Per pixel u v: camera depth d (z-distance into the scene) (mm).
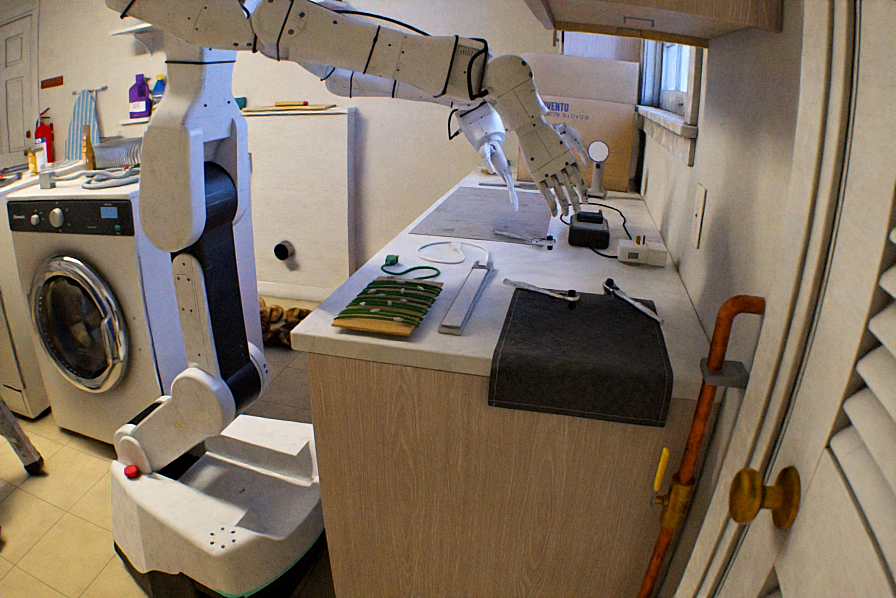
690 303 1032
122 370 1713
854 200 407
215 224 1096
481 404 840
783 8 554
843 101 407
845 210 425
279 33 762
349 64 828
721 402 775
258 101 3102
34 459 1702
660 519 783
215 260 1120
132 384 1772
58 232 1611
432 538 963
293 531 1262
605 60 1820
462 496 913
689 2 581
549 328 896
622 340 865
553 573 945
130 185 1596
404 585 1028
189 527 1153
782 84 582
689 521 836
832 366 434
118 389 1800
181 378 1164
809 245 485
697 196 1039
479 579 983
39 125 3440
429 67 842
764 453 549
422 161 3068
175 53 929
